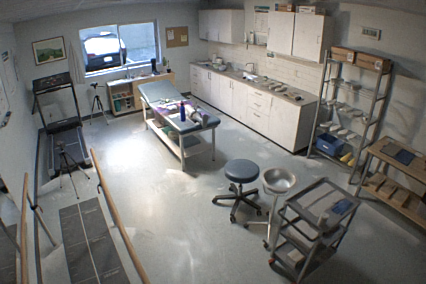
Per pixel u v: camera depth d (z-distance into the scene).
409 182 2.767
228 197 2.954
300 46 3.478
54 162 3.541
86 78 4.907
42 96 4.530
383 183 2.882
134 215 2.850
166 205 3.008
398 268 1.991
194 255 2.375
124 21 4.795
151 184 3.360
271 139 4.223
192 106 3.771
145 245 2.473
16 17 2.546
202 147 3.769
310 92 3.909
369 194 3.031
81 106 5.105
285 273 2.148
